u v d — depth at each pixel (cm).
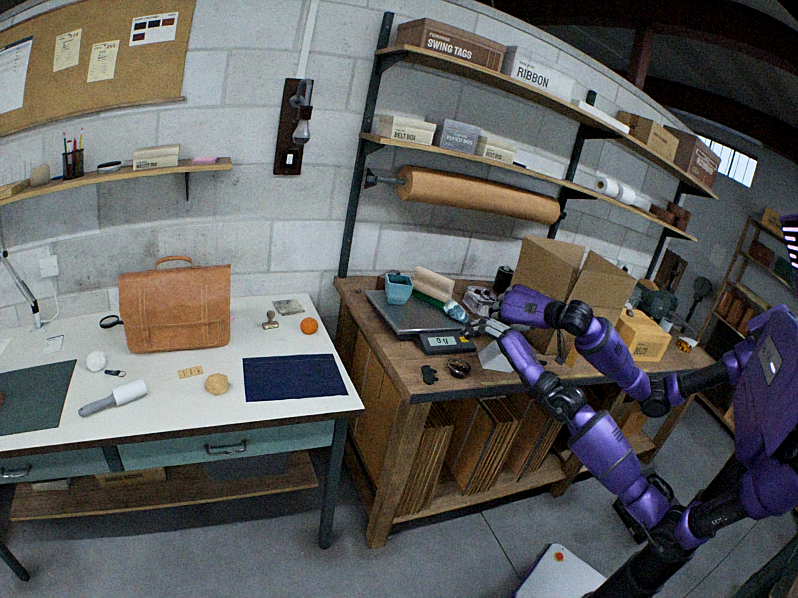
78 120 88.1
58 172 96.8
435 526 192.2
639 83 141.5
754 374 76.7
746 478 59.0
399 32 100.5
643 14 112.7
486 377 130.8
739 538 209.7
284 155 126.8
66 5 50.8
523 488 196.2
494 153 132.2
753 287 284.5
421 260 181.0
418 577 170.0
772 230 222.6
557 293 138.0
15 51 52.5
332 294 177.5
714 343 317.5
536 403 185.3
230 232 142.5
